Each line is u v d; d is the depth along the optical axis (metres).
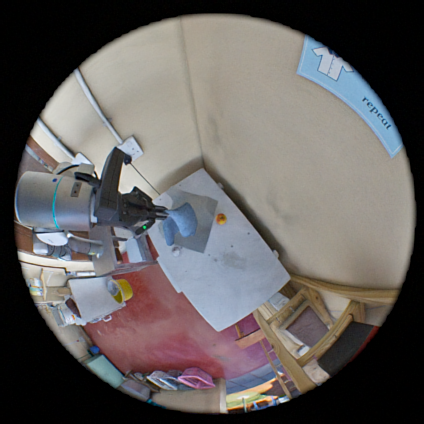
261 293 0.511
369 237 0.116
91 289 0.754
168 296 1.228
